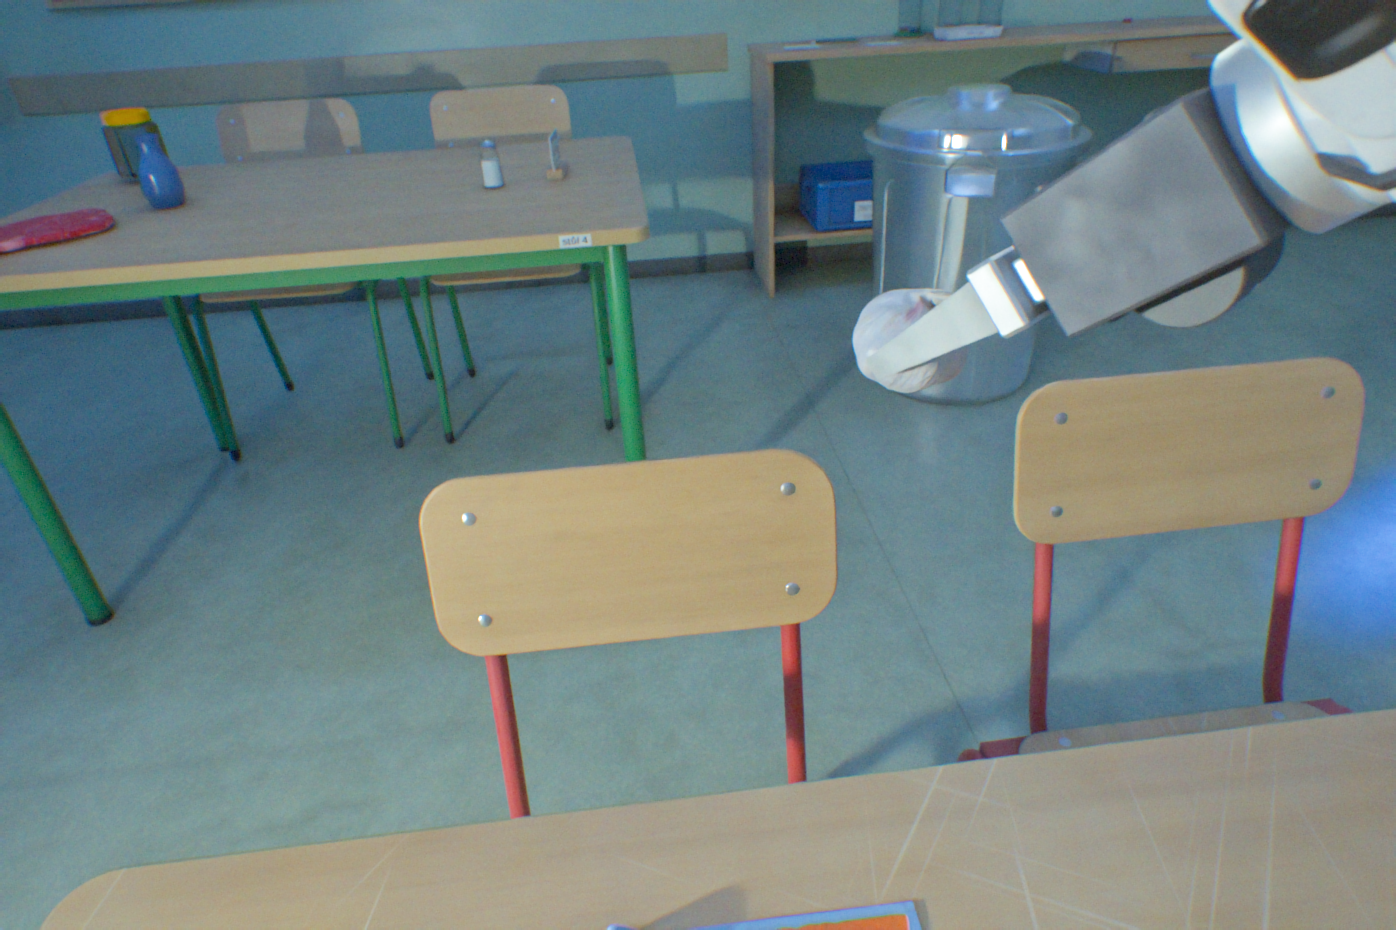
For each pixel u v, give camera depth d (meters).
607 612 0.706
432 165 1.835
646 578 0.700
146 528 1.942
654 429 2.236
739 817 0.500
